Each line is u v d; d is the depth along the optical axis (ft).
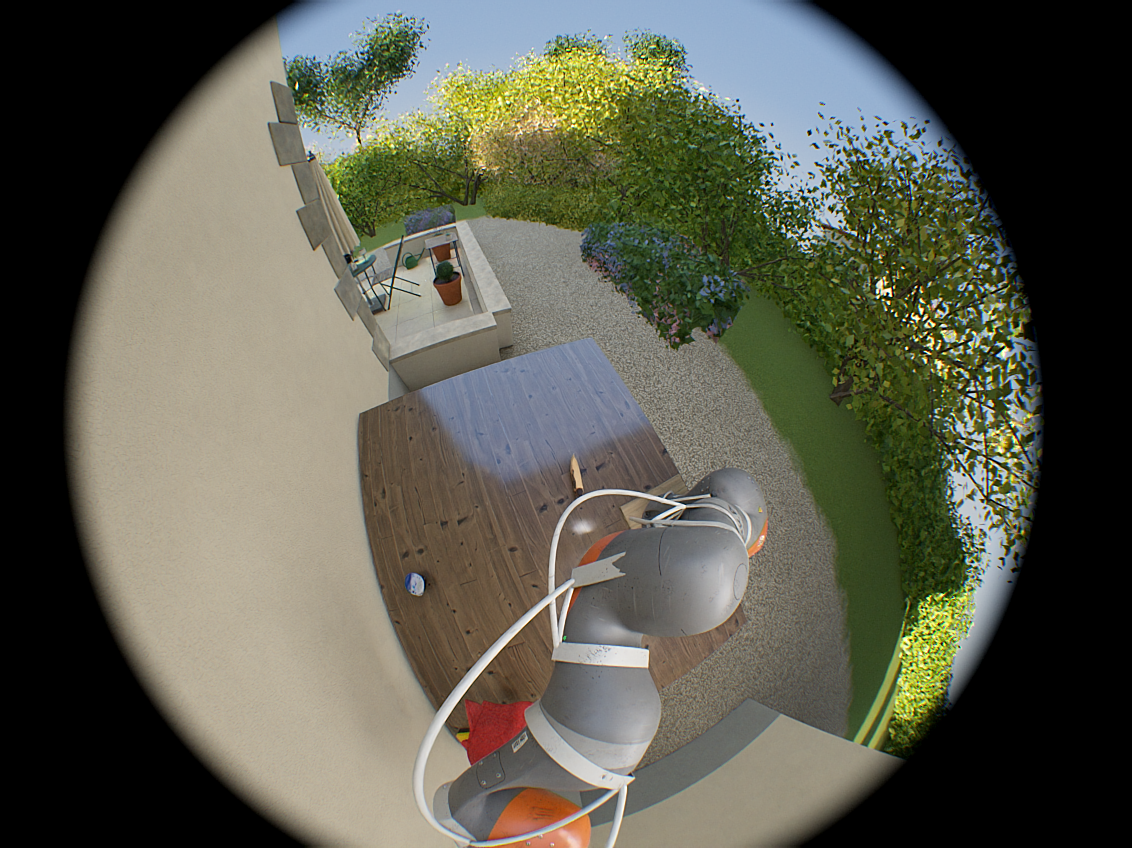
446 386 3.447
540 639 1.970
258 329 1.127
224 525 0.490
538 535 2.556
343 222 4.742
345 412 2.856
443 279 7.774
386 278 7.426
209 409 0.536
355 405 3.211
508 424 3.202
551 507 2.719
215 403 0.604
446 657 1.737
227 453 0.694
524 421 3.236
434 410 3.241
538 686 1.652
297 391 1.805
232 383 0.809
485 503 2.692
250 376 1.048
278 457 1.329
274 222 0.934
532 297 9.015
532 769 0.194
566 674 0.510
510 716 1.053
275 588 0.728
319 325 2.365
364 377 3.741
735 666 3.064
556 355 3.836
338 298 2.951
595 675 0.477
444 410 3.250
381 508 2.519
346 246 5.429
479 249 8.270
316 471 1.885
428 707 1.315
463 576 2.263
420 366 5.931
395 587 2.076
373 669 1.148
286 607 0.729
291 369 1.718
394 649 1.651
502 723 0.952
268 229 0.879
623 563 0.722
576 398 3.457
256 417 1.106
